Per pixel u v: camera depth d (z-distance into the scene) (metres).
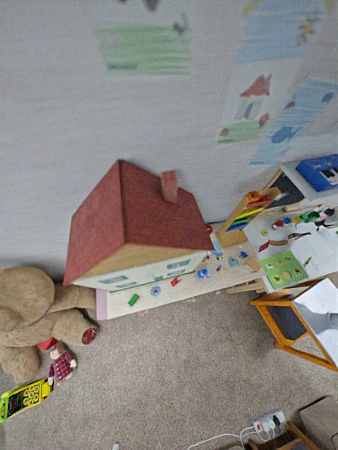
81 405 1.106
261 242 1.041
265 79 0.346
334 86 0.394
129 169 0.401
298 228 1.105
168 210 0.430
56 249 0.840
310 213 1.066
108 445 1.007
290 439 1.033
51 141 0.355
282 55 0.311
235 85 0.344
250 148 0.531
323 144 0.599
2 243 0.662
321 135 0.552
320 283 1.016
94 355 1.264
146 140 0.415
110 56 0.257
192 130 0.421
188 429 1.058
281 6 0.246
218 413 1.103
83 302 1.233
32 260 0.887
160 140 0.425
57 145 0.367
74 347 1.287
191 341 1.331
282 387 1.180
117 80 0.288
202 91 0.341
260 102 0.392
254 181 0.722
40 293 0.777
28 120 0.307
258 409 1.115
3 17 0.192
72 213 0.606
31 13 0.197
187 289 0.805
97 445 1.005
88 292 1.289
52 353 1.166
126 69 0.277
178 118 0.383
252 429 1.060
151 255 0.481
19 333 0.974
